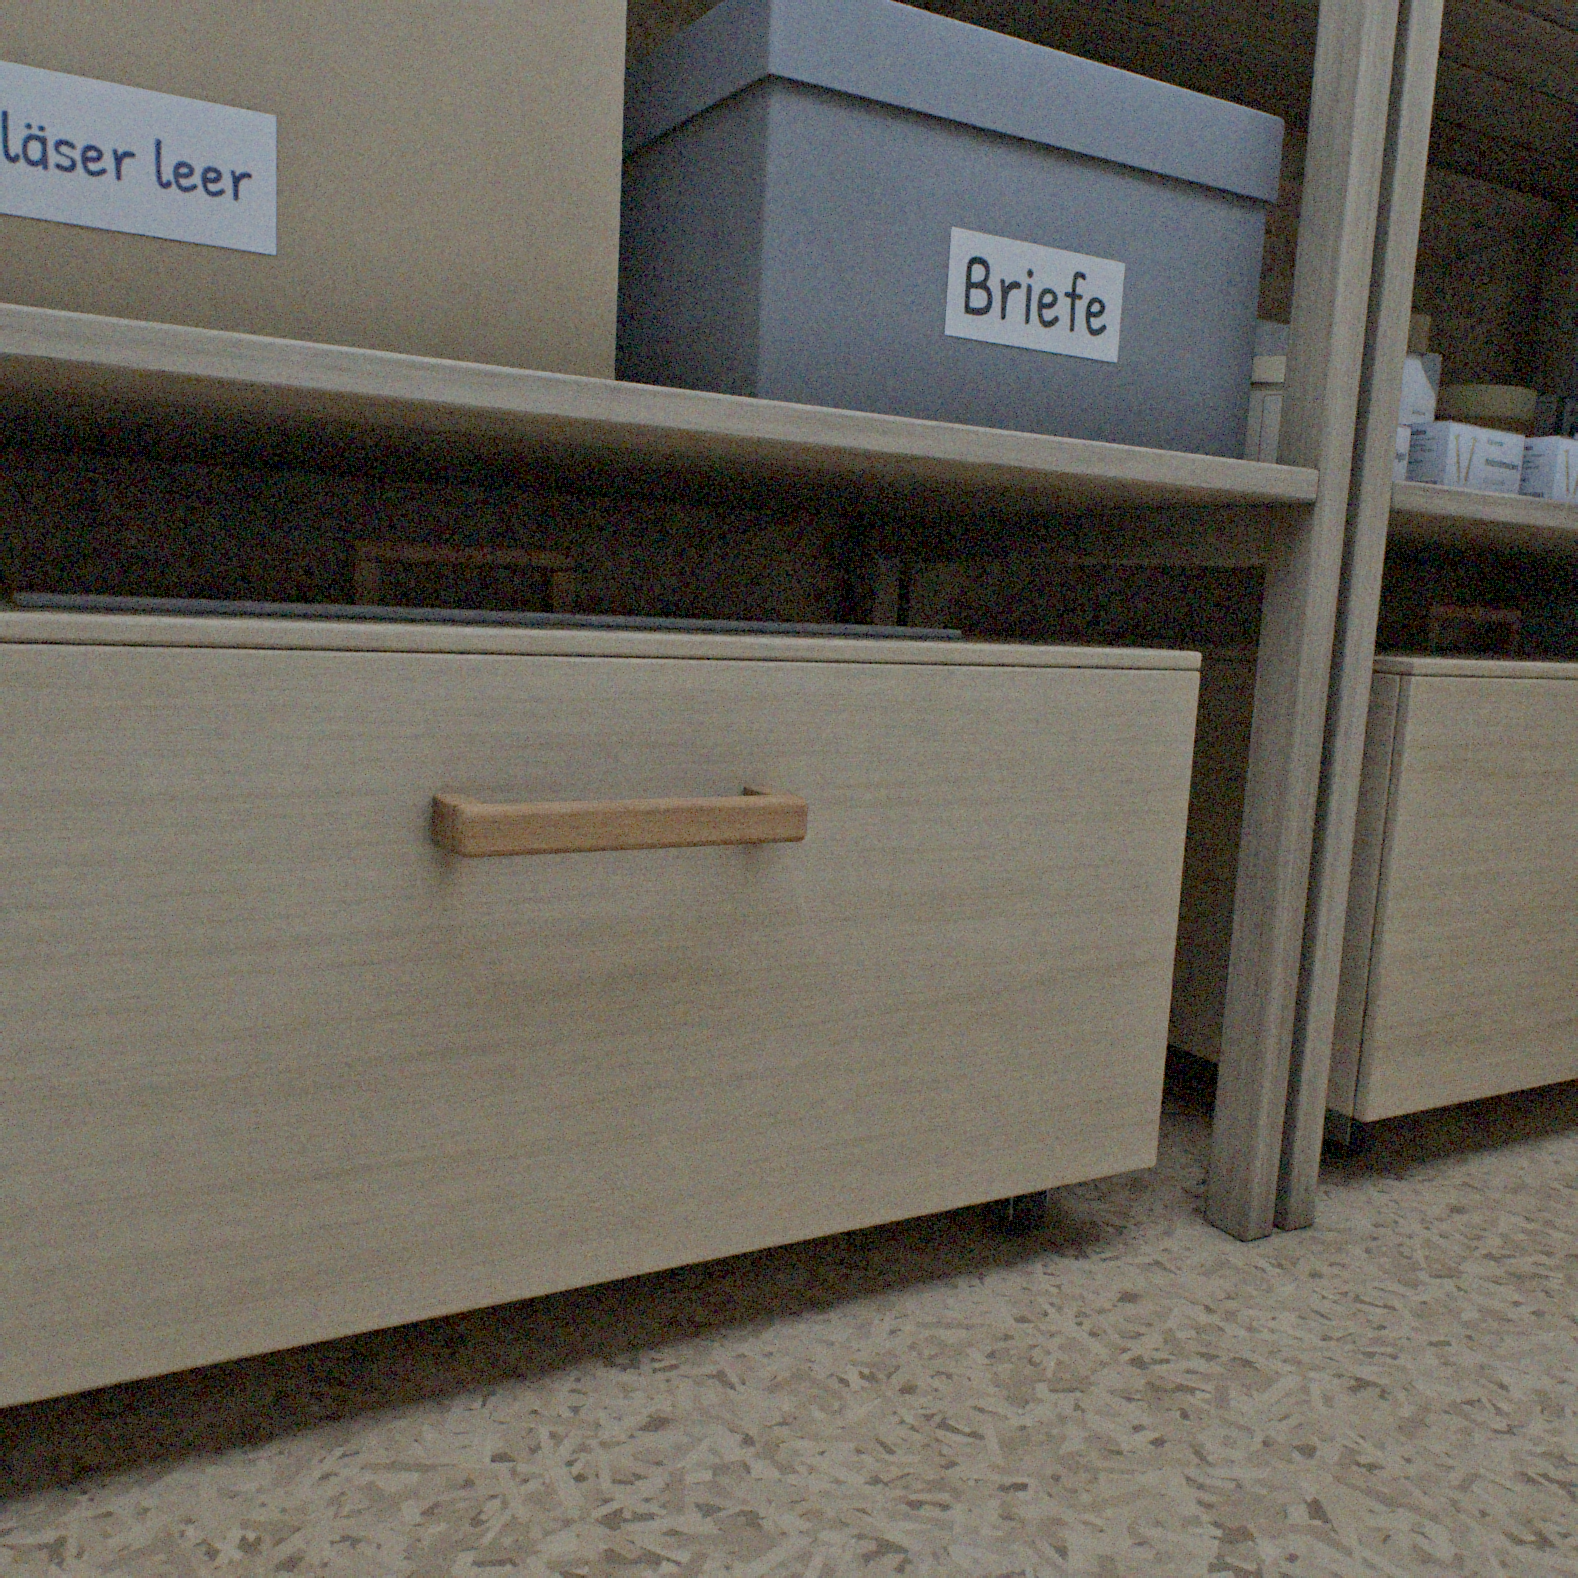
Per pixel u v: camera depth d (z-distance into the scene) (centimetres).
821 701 60.1
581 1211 58.0
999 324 64.5
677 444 57.9
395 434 59.7
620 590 100.7
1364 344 72.1
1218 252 70.3
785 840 56.3
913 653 62.0
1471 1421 60.4
